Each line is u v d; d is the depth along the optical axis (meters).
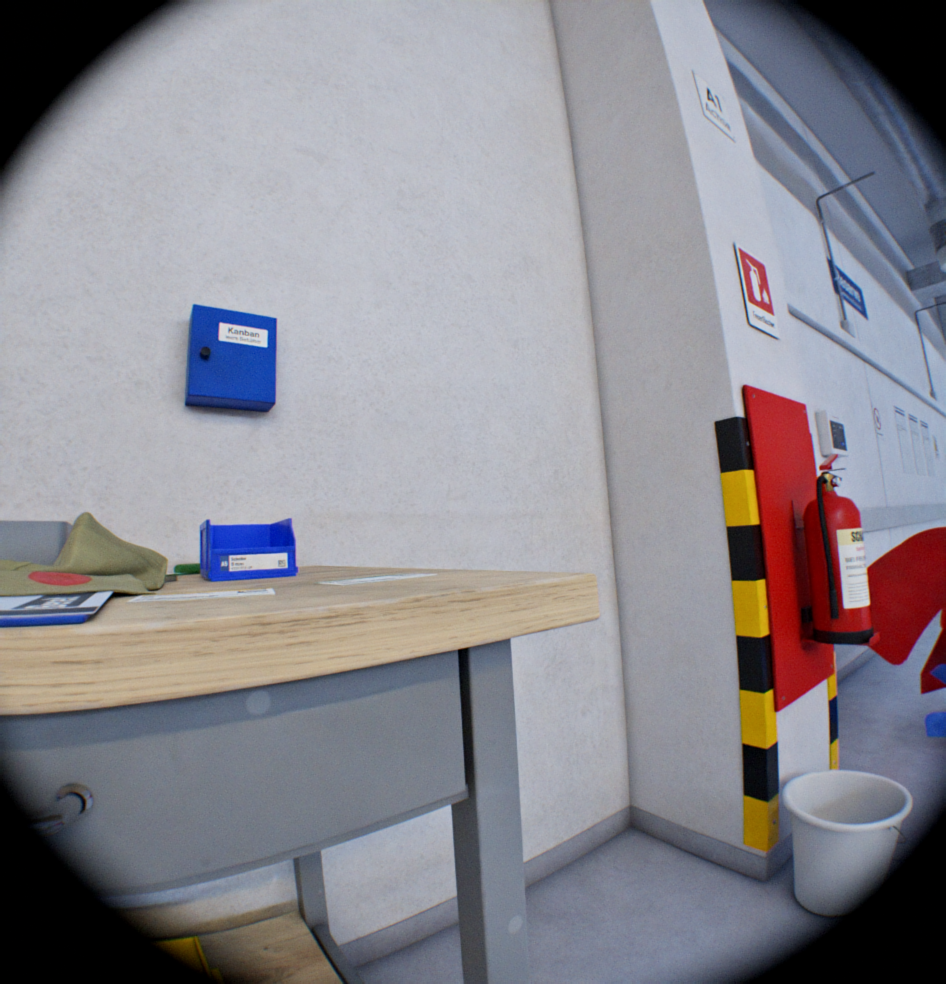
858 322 3.748
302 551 1.018
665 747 1.383
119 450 0.847
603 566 1.538
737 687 1.220
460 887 0.388
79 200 0.840
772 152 3.185
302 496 1.034
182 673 0.226
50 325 0.798
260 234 1.051
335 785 0.311
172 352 0.920
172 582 0.564
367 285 1.191
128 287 0.884
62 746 0.229
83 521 0.451
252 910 0.844
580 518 1.508
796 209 3.252
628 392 1.540
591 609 0.390
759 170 2.935
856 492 3.078
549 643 1.369
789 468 1.367
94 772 0.236
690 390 1.365
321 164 1.159
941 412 5.669
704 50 1.624
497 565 1.302
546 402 1.491
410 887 1.036
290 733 0.301
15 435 0.750
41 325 0.789
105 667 0.207
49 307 0.799
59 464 0.787
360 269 1.186
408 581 0.424
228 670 0.238
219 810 0.269
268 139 1.085
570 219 1.687
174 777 0.259
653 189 1.467
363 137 1.240
